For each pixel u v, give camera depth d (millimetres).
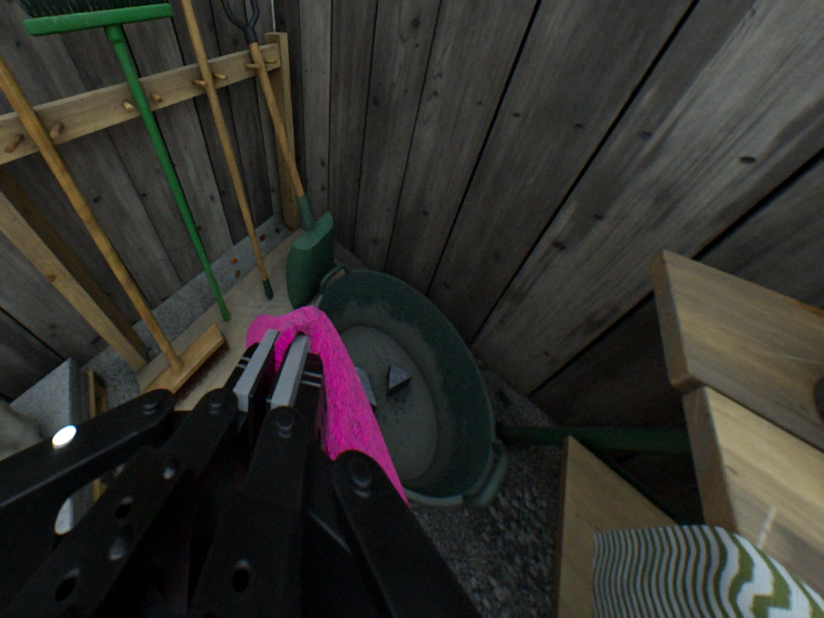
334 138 913
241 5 833
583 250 471
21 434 512
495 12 448
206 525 54
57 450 55
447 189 641
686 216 365
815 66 265
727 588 169
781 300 290
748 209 324
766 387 235
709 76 313
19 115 440
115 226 775
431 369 725
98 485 590
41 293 690
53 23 427
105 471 54
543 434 553
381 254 940
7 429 493
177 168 858
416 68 591
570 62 399
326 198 1098
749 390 235
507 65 461
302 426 59
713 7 296
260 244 1244
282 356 87
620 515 411
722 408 228
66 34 563
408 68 606
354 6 660
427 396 728
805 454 203
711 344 264
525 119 469
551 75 421
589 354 523
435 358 709
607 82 377
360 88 740
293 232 1262
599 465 454
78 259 678
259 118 1050
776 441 210
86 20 455
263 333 160
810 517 181
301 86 955
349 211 1000
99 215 732
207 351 788
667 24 322
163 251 927
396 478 102
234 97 929
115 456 56
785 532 178
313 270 880
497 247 594
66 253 621
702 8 301
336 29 732
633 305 444
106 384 835
